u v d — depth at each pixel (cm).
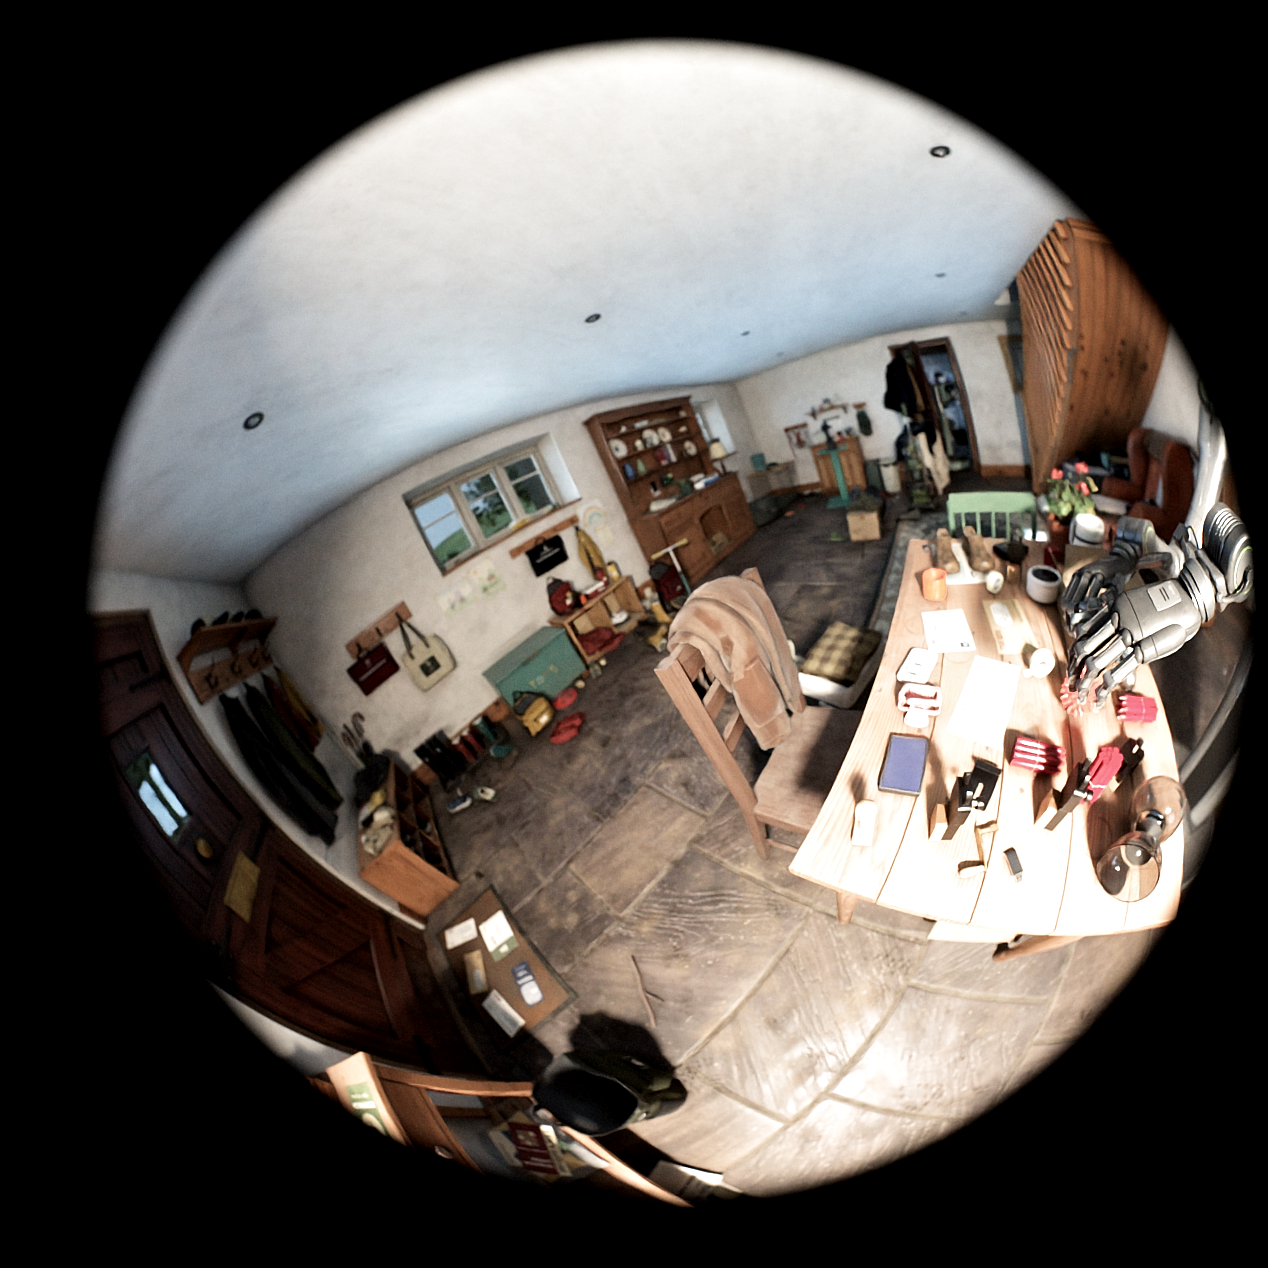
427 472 208.2
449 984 68.3
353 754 173.0
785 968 62.5
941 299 140.6
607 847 129.5
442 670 221.2
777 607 252.7
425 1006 47.3
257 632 106.5
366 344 56.3
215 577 69.4
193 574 46.7
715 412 461.6
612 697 235.0
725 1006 56.3
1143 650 8.3
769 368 420.6
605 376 237.5
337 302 30.1
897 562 231.7
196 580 51.3
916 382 294.6
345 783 141.2
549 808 161.2
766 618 74.3
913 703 48.1
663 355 234.5
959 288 108.4
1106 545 79.3
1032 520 72.5
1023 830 22.9
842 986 49.5
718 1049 42.2
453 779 207.4
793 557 321.0
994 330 173.8
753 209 58.3
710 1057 39.9
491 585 257.1
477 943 90.4
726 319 184.7
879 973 47.7
